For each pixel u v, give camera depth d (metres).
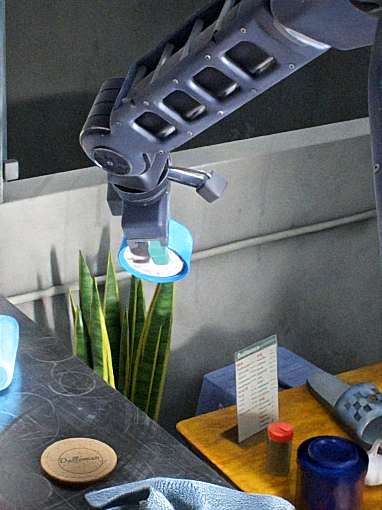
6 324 1.579
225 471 1.826
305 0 0.857
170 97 1.093
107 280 2.231
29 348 1.647
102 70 3.262
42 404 1.511
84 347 2.151
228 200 2.482
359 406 2.005
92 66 3.238
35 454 1.405
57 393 1.538
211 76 1.037
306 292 2.721
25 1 3.052
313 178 2.612
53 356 1.629
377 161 0.710
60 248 2.264
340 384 2.067
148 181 1.242
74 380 1.571
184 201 2.411
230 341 2.625
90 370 1.598
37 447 1.419
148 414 2.211
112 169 1.214
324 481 1.677
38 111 3.183
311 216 2.648
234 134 3.626
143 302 2.251
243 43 0.983
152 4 3.289
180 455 1.418
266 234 2.582
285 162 2.544
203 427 1.940
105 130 1.174
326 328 2.804
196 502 1.245
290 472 1.833
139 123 1.151
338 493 1.684
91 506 1.305
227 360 2.639
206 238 2.480
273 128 3.715
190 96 1.076
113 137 1.169
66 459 1.384
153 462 1.402
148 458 1.409
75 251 2.287
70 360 1.621
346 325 2.844
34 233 2.216
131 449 1.425
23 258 2.220
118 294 2.244
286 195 2.579
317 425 1.965
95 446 1.413
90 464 1.377
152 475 1.377
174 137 1.128
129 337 2.238
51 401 1.518
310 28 0.893
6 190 2.216
